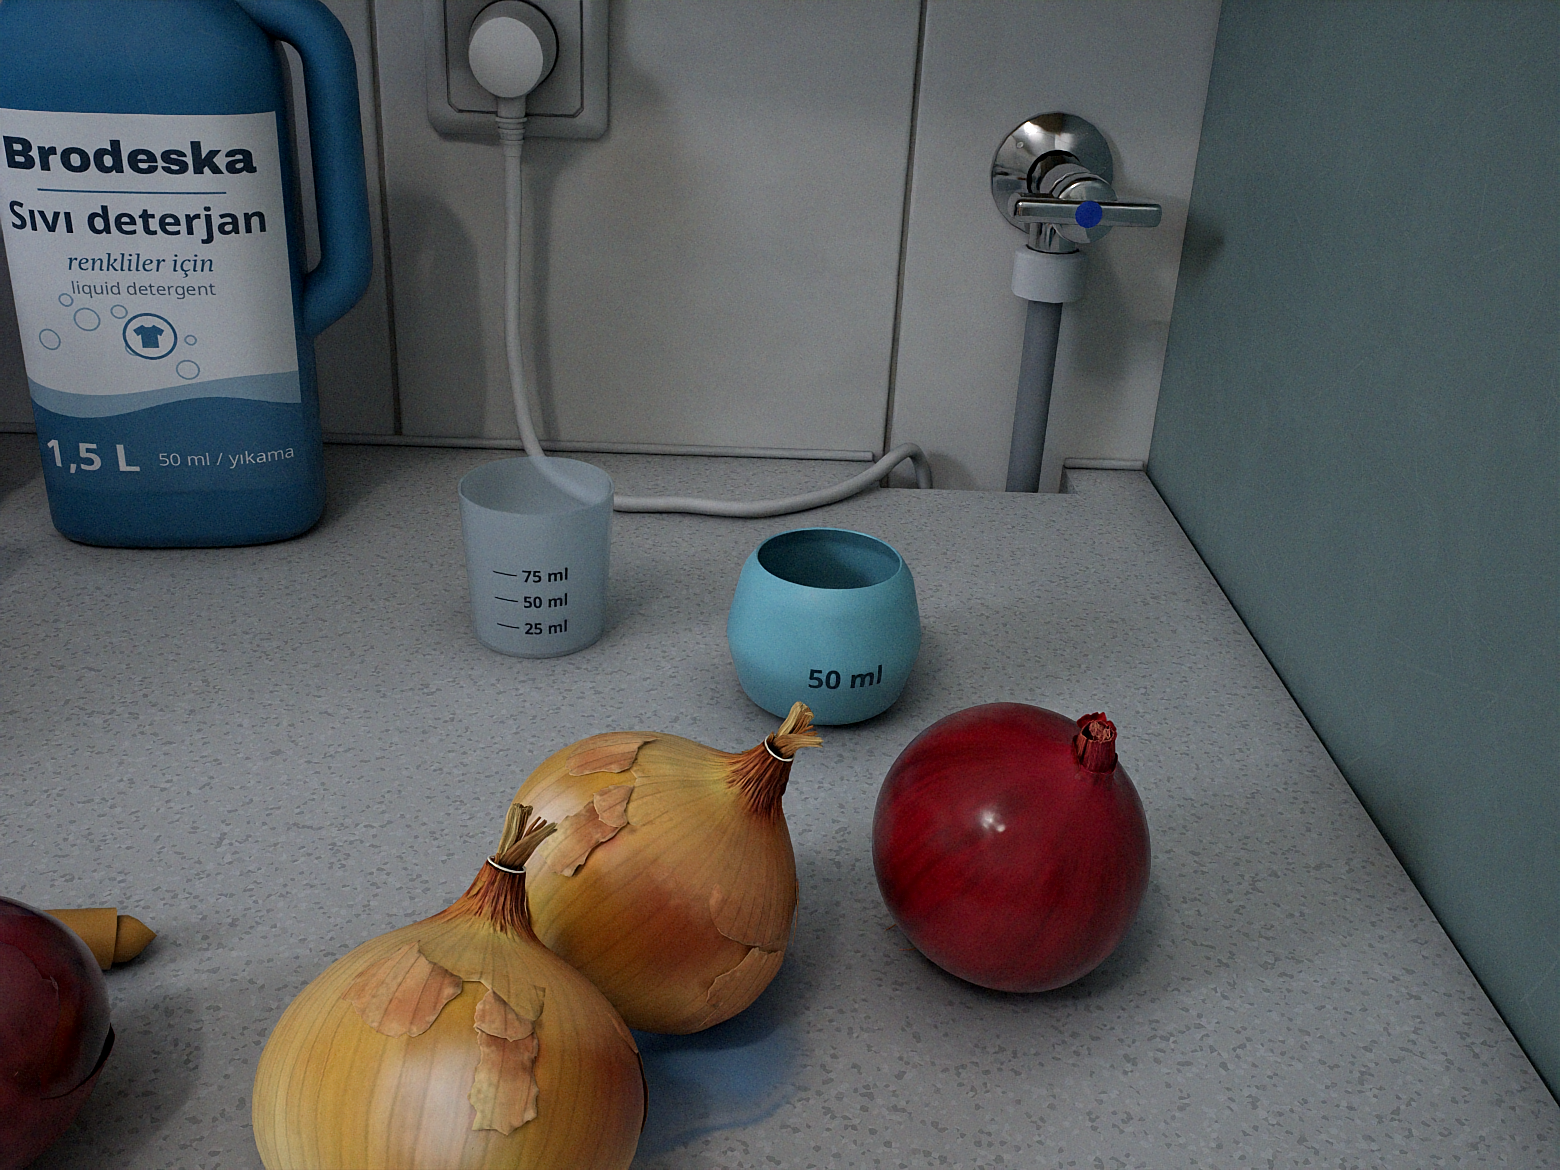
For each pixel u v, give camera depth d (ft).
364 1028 1.011
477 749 1.766
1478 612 1.512
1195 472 2.400
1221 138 2.324
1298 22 2.029
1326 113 1.926
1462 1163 1.272
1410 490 1.666
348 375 2.562
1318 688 1.898
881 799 1.408
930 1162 1.245
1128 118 2.423
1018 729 1.372
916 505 2.476
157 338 2.056
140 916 1.473
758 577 1.788
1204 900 1.575
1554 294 1.393
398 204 2.444
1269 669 2.031
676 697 1.893
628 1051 1.098
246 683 1.874
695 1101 1.293
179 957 1.424
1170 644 2.082
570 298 2.517
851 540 1.911
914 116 2.416
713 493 2.480
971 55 2.375
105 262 2.005
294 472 2.193
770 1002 1.407
